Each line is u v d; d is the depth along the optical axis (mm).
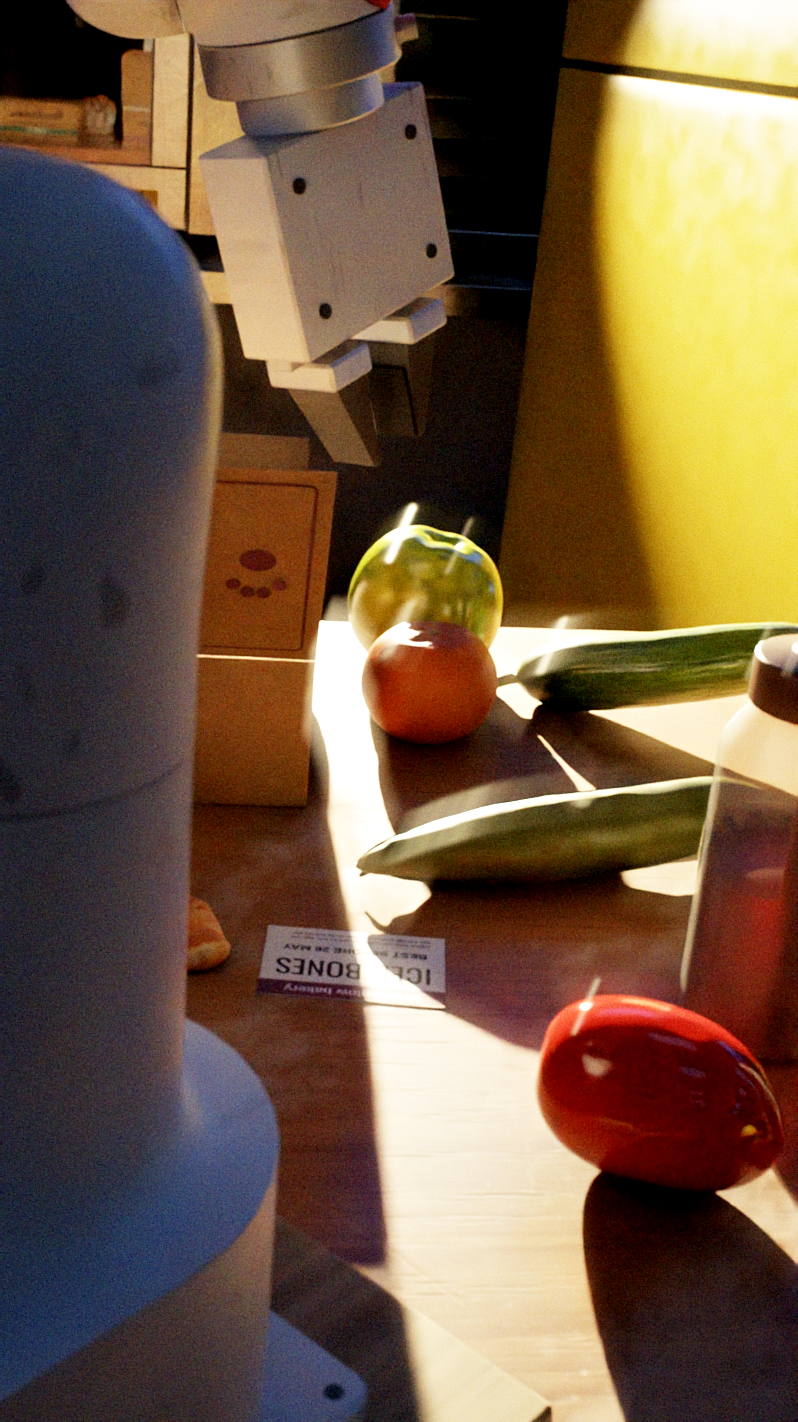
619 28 1612
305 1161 508
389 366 732
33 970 313
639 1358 443
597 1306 460
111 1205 344
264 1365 396
